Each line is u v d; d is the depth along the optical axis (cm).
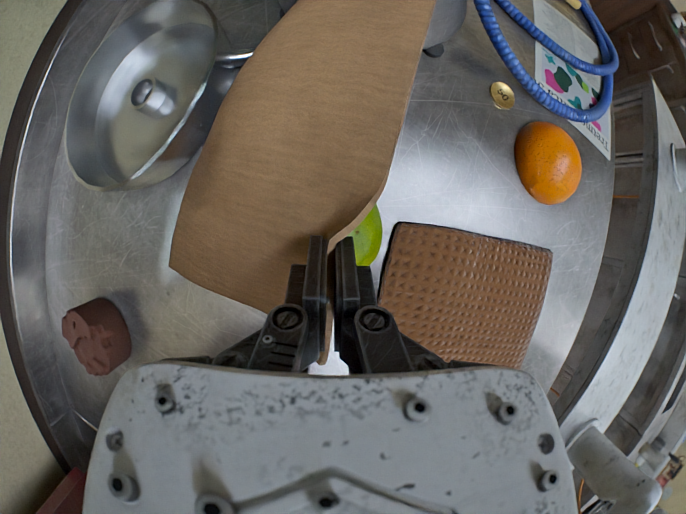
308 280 9.0
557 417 33.1
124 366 20.2
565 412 31.8
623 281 31.2
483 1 11.9
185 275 17.8
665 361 36.8
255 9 15.8
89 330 14.8
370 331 7.7
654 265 26.9
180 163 16.3
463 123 17.4
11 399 10.3
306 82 10.0
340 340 9.5
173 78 16.0
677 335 34.4
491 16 12.6
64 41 9.8
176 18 13.8
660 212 25.3
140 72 15.7
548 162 15.2
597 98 16.4
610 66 13.3
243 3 15.6
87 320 15.0
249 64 11.0
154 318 19.3
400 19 7.8
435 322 18.5
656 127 23.2
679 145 22.5
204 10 12.1
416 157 17.8
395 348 7.2
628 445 36.2
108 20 13.9
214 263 16.2
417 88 17.0
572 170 14.6
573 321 19.8
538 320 19.6
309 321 8.6
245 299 16.6
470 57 16.5
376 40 8.4
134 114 16.4
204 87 12.6
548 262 18.3
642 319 28.4
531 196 18.1
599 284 89.3
